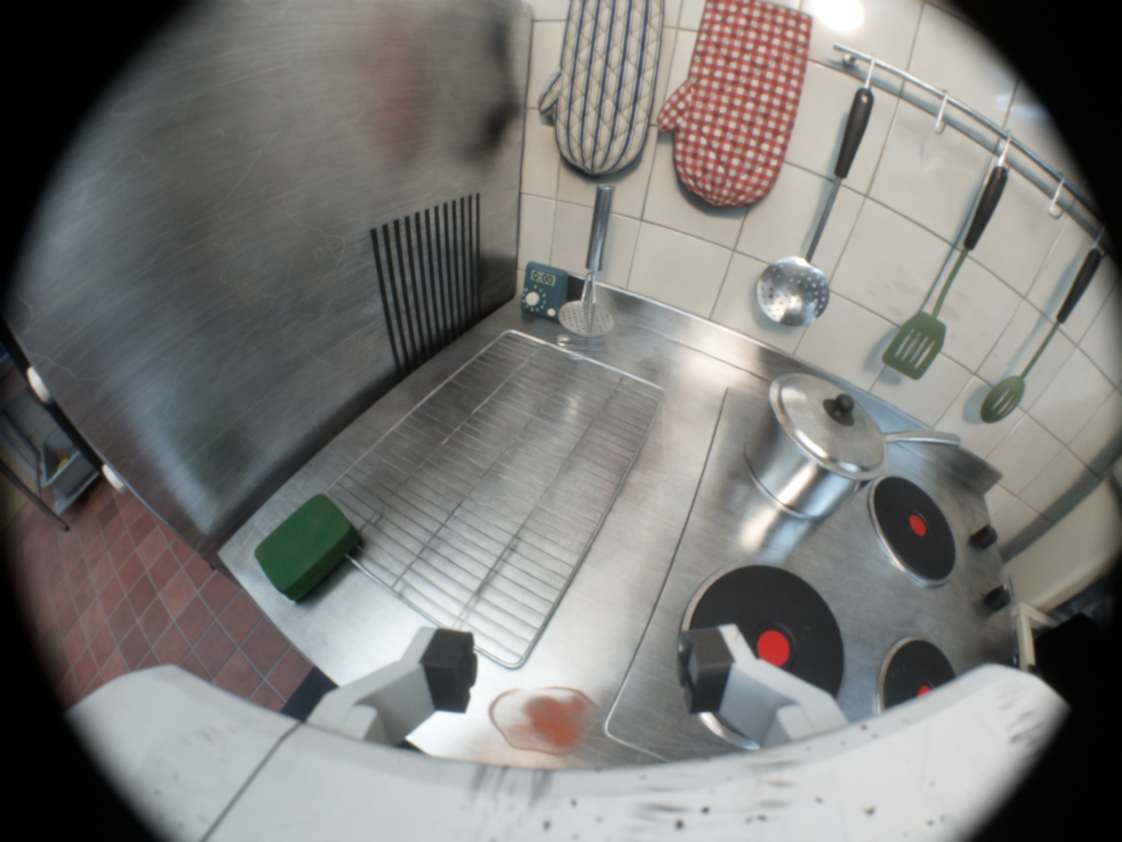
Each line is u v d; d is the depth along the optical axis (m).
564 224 0.620
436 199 0.437
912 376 0.422
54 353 0.116
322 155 0.269
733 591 0.336
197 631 0.866
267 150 0.217
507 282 0.694
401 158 0.354
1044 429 0.352
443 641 0.087
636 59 0.359
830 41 0.255
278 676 0.862
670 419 0.514
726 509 0.412
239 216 0.228
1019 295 0.297
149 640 0.770
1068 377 0.285
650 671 0.288
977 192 0.265
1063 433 0.325
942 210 0.313
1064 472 0.346
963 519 0.425
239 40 0.131
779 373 0.591
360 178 0.322
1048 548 0.339
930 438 0.378
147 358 0.198
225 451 0.305
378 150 0.321
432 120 0.358
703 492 0.426
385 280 0.429
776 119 0.339
